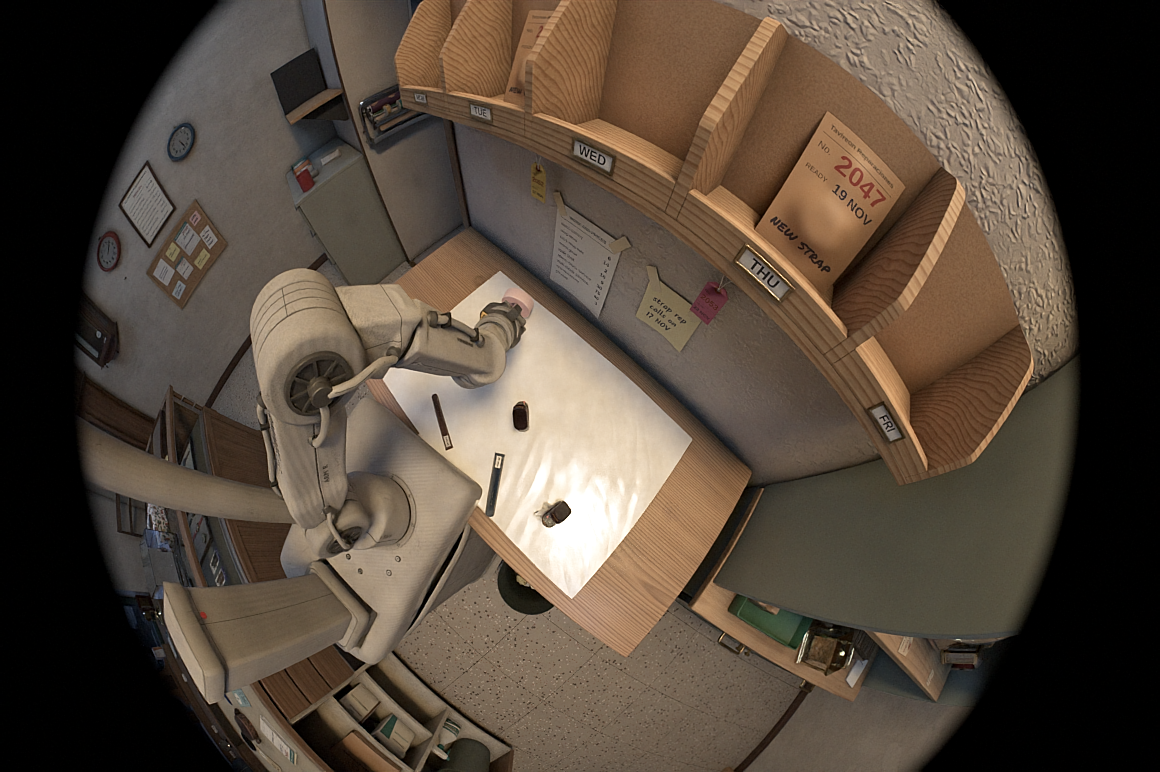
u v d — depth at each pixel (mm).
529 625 1091
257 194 855
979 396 78
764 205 235
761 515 493
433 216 1678
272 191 954
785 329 203
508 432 548
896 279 113
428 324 207
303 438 138
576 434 560
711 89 180
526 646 1044
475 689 902
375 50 569
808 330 185
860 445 304
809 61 94
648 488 535
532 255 654
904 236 111
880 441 168
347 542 222
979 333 80
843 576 212
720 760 681
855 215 153
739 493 545
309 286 117
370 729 455
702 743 777
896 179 104
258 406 117
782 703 851
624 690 972
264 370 87
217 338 1020
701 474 555
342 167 943
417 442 441
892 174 104
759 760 563
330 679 423
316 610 211
